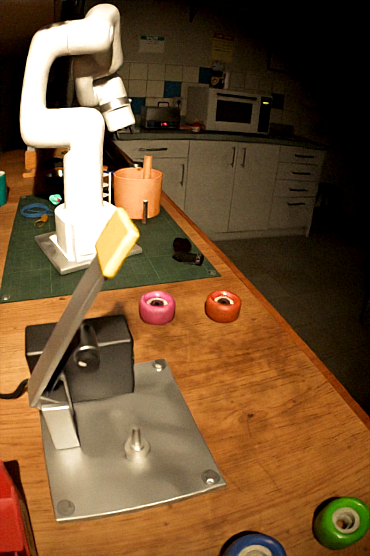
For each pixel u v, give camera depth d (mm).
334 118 3380
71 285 616
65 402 302
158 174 931
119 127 839
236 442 371
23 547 198
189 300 613
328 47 2915
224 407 416
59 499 274
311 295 2402
